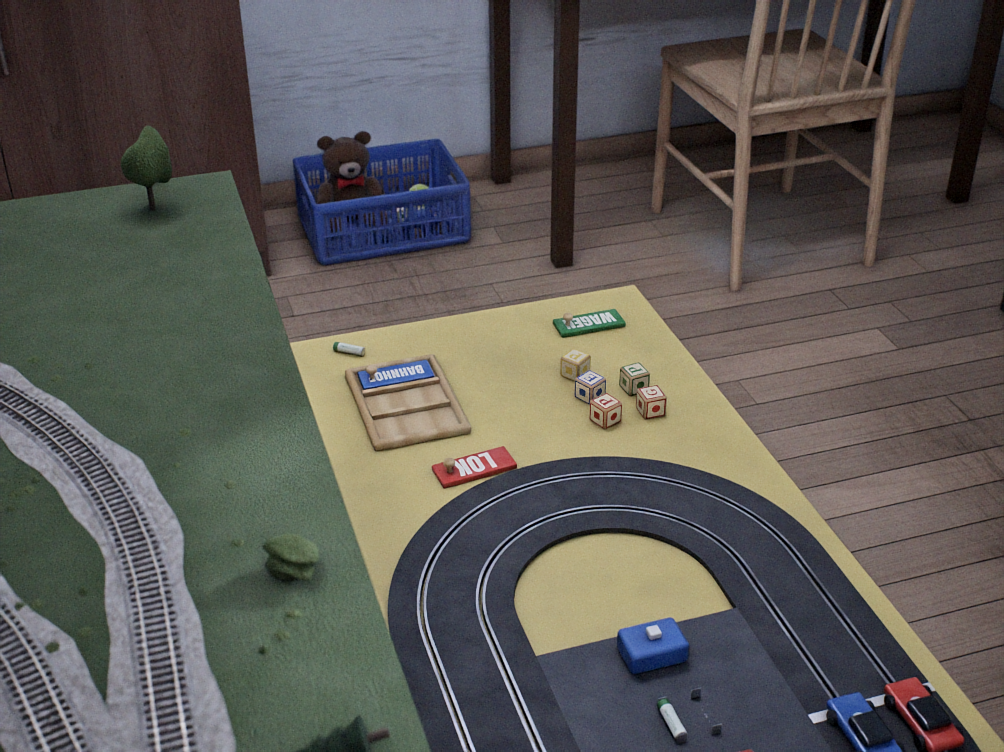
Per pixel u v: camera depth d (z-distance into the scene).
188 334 1.285
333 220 3.229
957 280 3.207
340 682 0.906
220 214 1.499
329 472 1.101
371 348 2.040
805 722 1.402
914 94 4.045
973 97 3.393
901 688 1.417
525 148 3.726
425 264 3.290
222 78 2.923
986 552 2.383
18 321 1.307
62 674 0.912
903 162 3.775
